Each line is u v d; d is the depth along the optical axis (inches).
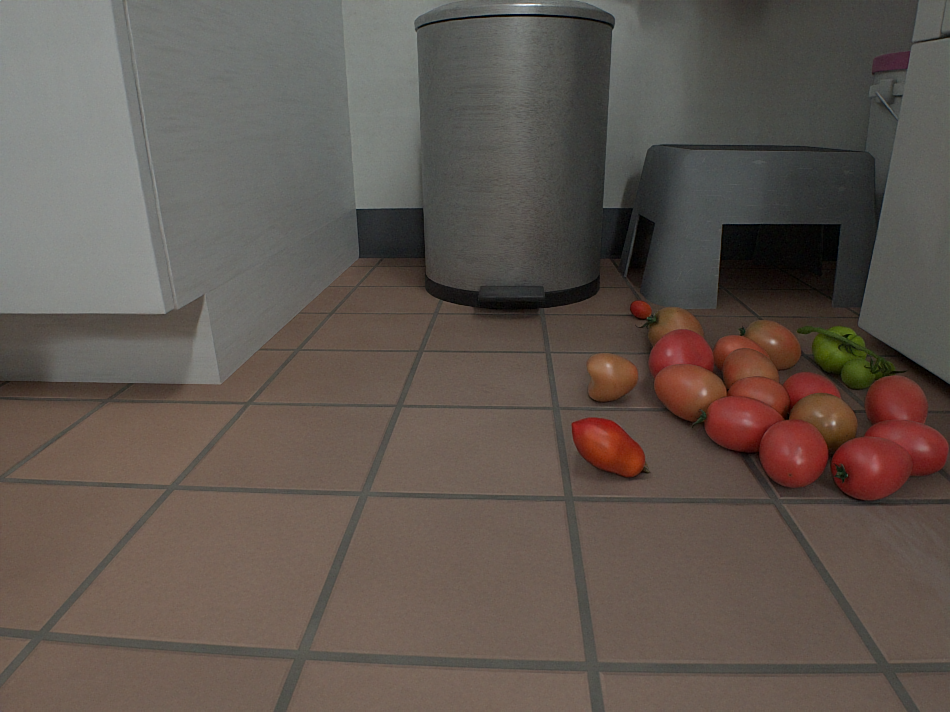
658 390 22.30
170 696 11.55
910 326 25.32
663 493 17.96
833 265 45.62
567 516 16.99
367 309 35.75
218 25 24.73
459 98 32.22
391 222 48.15
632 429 21.70
